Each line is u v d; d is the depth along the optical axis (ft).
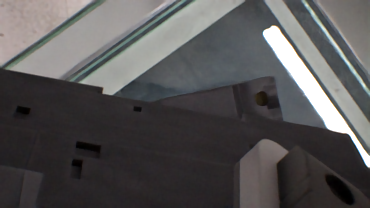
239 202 0.531
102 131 0.681
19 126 0.657
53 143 0.640
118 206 0.565
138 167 0.630
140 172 0.622
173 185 0.612
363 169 0.716
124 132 0.688
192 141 0.699
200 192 0.610
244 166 0.553
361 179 0.694
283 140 0.743
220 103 1.323
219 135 0.724
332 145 0.756
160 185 0.608
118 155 0.643
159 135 0.697
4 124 0.655
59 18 1.577
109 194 0.579
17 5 1.577
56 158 0.616
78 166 0.624
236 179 0.552
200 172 0.643
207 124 0.743
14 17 1.578
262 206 0.507
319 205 0.496
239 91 1.379
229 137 0.724
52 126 0.670
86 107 0.723
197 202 0.594
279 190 0.530
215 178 0.639
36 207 0.543
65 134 0.660
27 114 0.698
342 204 0.515
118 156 0.641
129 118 0.719
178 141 0.693
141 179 0.611
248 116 0.784
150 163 0.641
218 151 0.690
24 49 1.581
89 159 0.626
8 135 0.637
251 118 0.780
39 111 0.694
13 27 1.578
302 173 0.520
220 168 0.658
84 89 0.764
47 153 0.621
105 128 0.688
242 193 0.534
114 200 0.572
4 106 0.689
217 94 1.323
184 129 0.721
